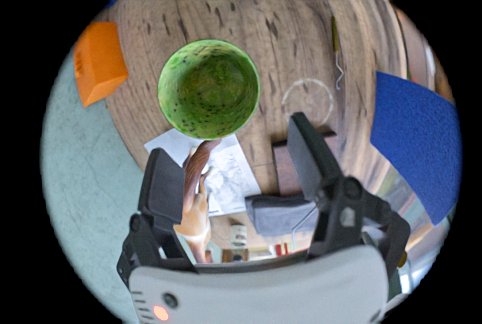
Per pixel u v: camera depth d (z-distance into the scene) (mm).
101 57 67
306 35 122
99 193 122
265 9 101
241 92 121
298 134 61
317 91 168
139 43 106
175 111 87
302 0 86
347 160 242
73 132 77
